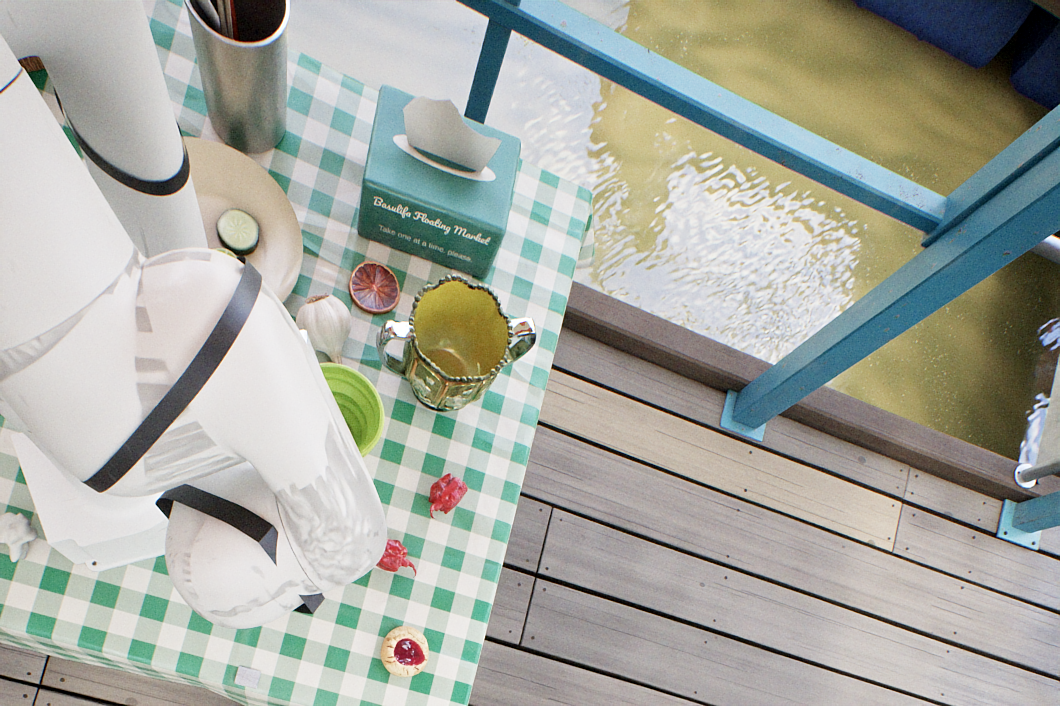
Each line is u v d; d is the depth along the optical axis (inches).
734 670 65.12
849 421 66.64
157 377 9.69
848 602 68.30
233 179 27.09
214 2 24.99
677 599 64.05
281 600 13.76
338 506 12.11
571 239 30.83
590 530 62.34
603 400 63.07
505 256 30.11
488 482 29.53
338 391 25.28
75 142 26.39
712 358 63.52
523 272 30.27
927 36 96.89
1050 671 73.42
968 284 45.57
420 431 28.96
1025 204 40.16
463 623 29.05
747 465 66.22
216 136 27.56
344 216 28.58
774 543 66.66
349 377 24.76
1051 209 39.80
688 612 64.25
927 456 68.83
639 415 63.84
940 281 45.79
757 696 65.56
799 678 66.66
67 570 25.72
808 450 67.86
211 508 12.92
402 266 29.05
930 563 70.63
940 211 45.56
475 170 26.74
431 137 25.87
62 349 9.21
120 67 11.57
